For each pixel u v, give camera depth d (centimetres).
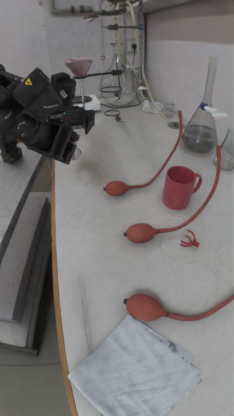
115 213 50.6
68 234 45.7
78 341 26.3
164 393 17.7
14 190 86.9
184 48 87.5
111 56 126.6
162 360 22.6
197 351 23.1
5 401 45.7
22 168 101.8
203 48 74.0
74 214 50.9
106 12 51.0
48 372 64.5
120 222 48.1
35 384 58.0
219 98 73.6
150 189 57.5
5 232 67.0
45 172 202.7
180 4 77.7
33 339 78.6
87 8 99.3
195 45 78.6
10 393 50.7
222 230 43.3
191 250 40.0
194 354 22.8
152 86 136.0
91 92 139.3
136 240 40.6
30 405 47.1
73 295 33.5
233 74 62.2
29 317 77.7
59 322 29.1
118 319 29.5
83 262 39.5
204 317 27.0
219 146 35.9
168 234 44.1
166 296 32.3
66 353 24.5
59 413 45.6
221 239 41.3
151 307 27.6
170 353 23.4
